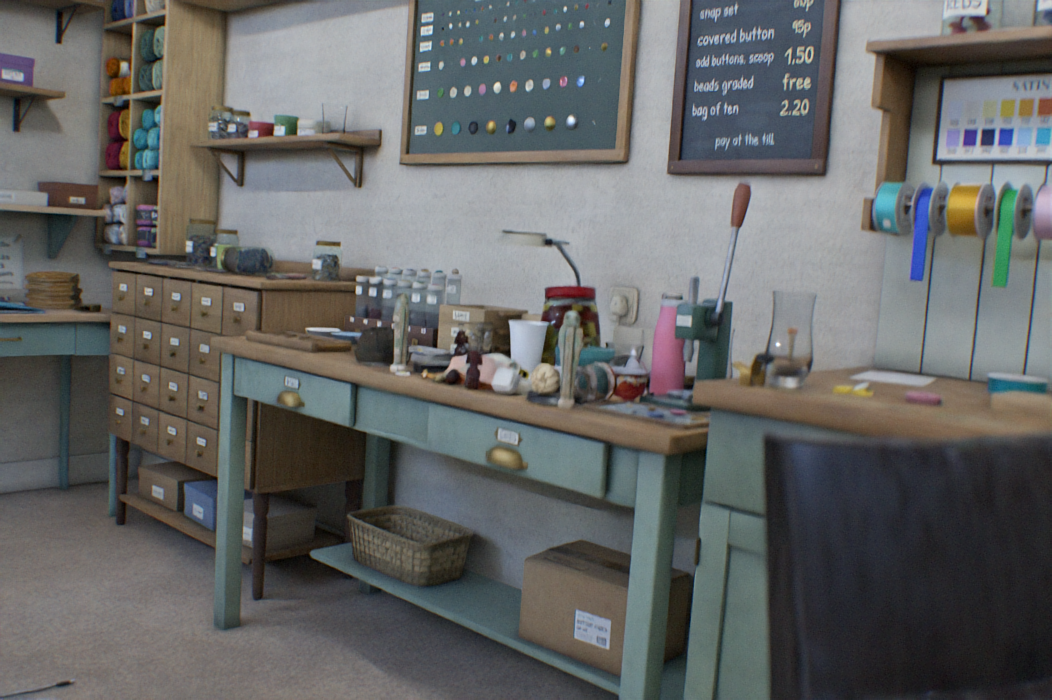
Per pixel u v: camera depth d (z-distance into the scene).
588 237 2.553
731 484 1.575
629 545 2.488
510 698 2.434
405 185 3.045
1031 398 1.480
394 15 3.061
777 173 2.159
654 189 2.407
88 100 3.966
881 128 1.902
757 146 2.201
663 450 1.663
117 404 3.492
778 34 2.157
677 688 2.132
